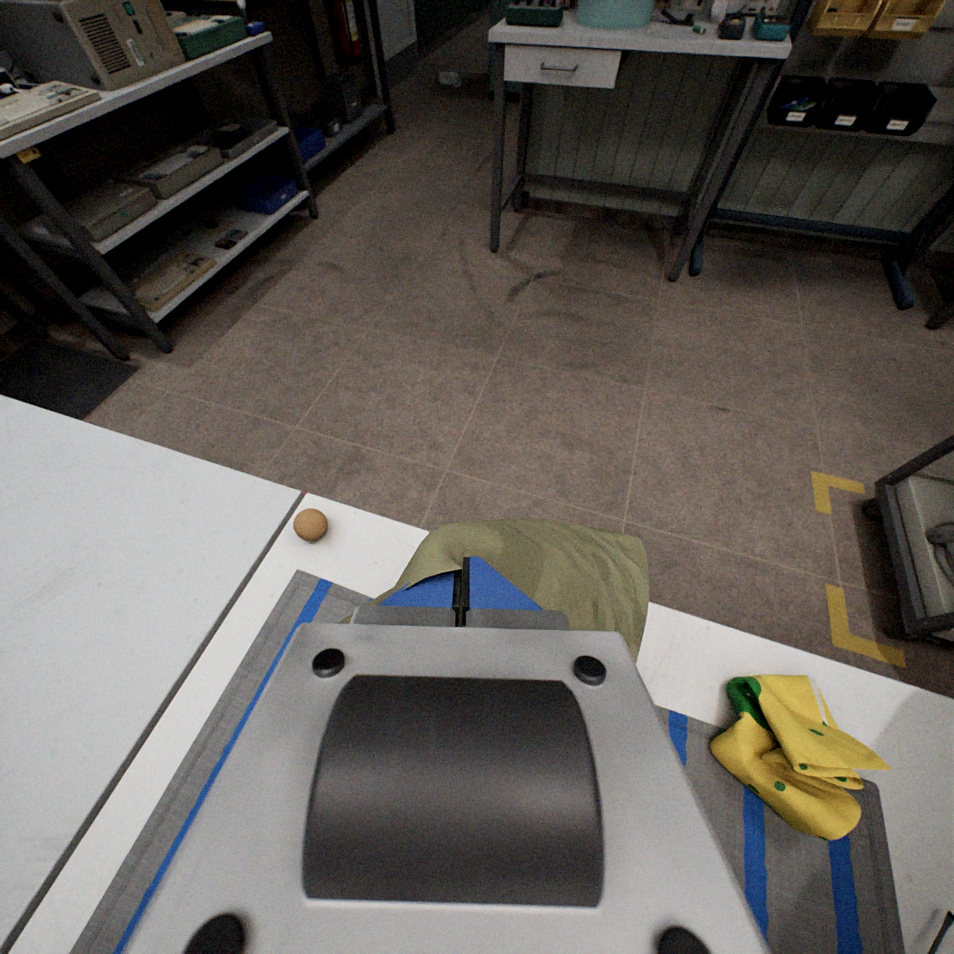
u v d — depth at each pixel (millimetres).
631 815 56
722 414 1476
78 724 365
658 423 1460
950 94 1467
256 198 2166
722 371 1596
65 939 292
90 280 1957
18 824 328
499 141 1701
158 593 429
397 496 1319
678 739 348
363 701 58
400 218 2324
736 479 1325
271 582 433
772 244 2087
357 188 2546
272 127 1914
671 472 1345
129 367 1680
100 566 447
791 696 354
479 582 122
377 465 1388
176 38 1462
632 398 1529
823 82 1520
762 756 308
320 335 1772
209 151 1681
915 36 1301
